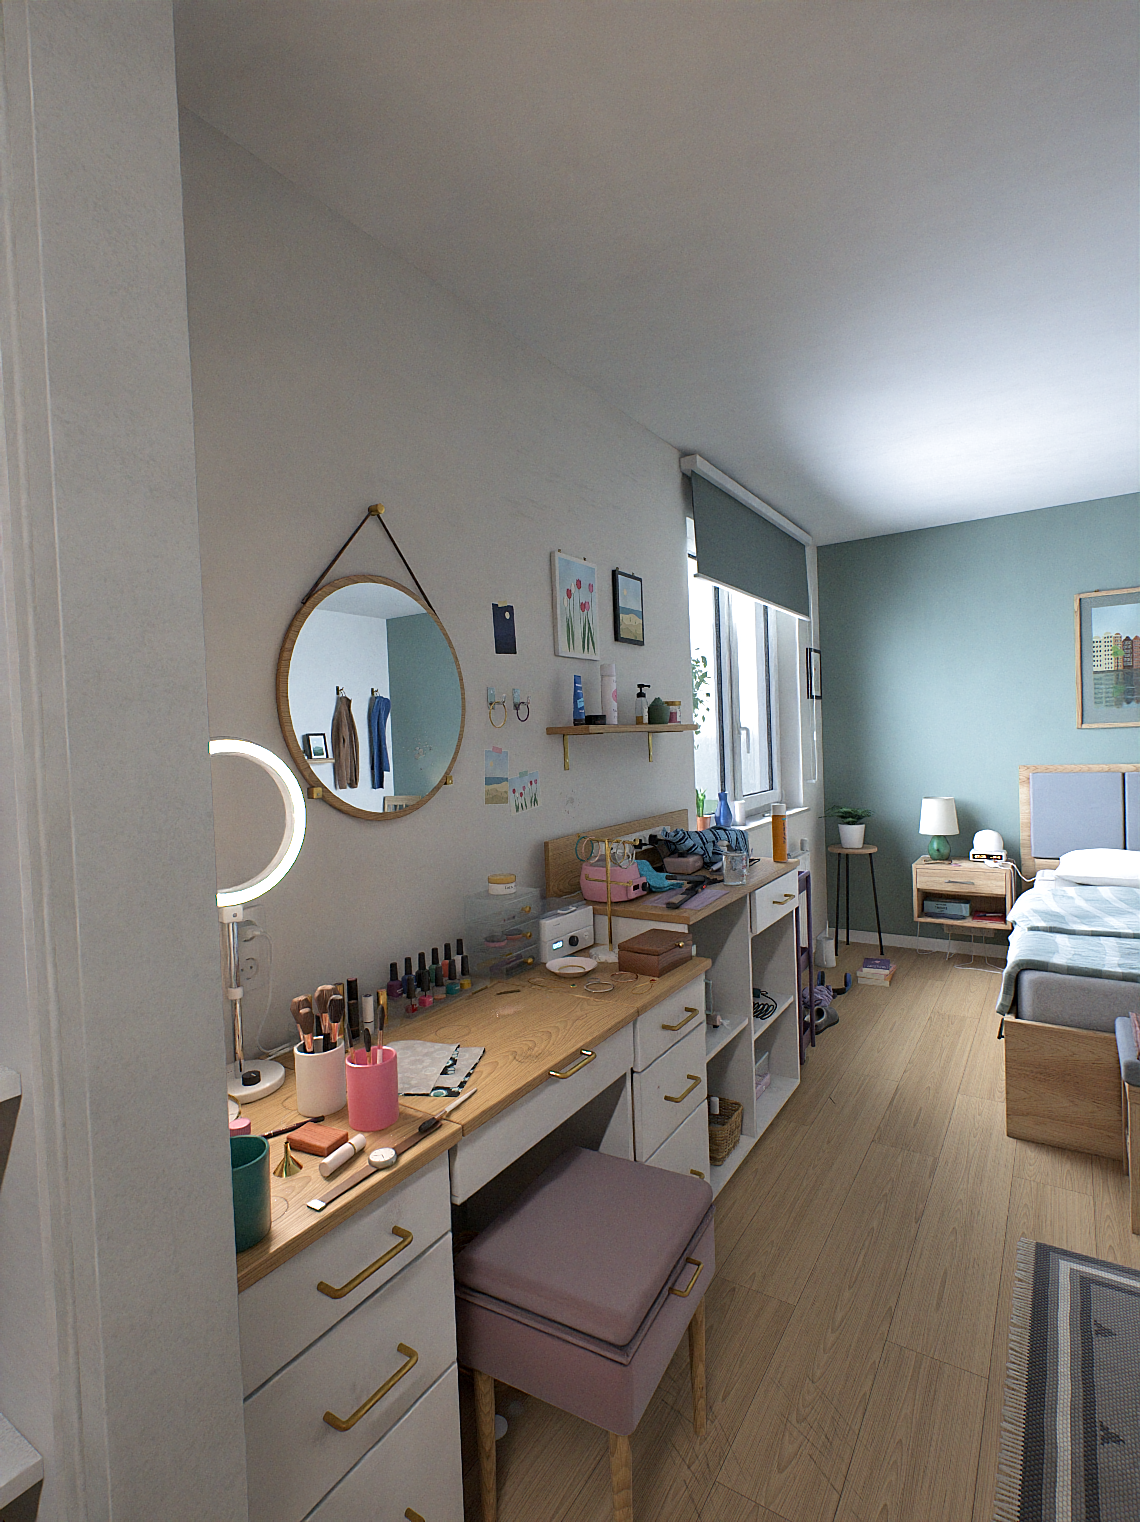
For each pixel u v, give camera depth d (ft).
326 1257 2.996
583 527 7.935
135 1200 2.011
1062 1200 6.823
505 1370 3.922
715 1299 5.788
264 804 4.730
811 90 4.427
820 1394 4.926
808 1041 9.738
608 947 6.420
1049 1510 4.130
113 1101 1.969
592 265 5.986
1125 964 7.683
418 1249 3.415
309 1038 3.747
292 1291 2.864
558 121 4.579
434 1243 3.525
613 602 8.420
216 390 4.508
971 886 13.094
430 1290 3.474
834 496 12.160
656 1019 5.407
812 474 11.074
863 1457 4.490
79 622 1.921
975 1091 8.909
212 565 4.468
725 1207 6.907
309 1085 3.742
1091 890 10.442
